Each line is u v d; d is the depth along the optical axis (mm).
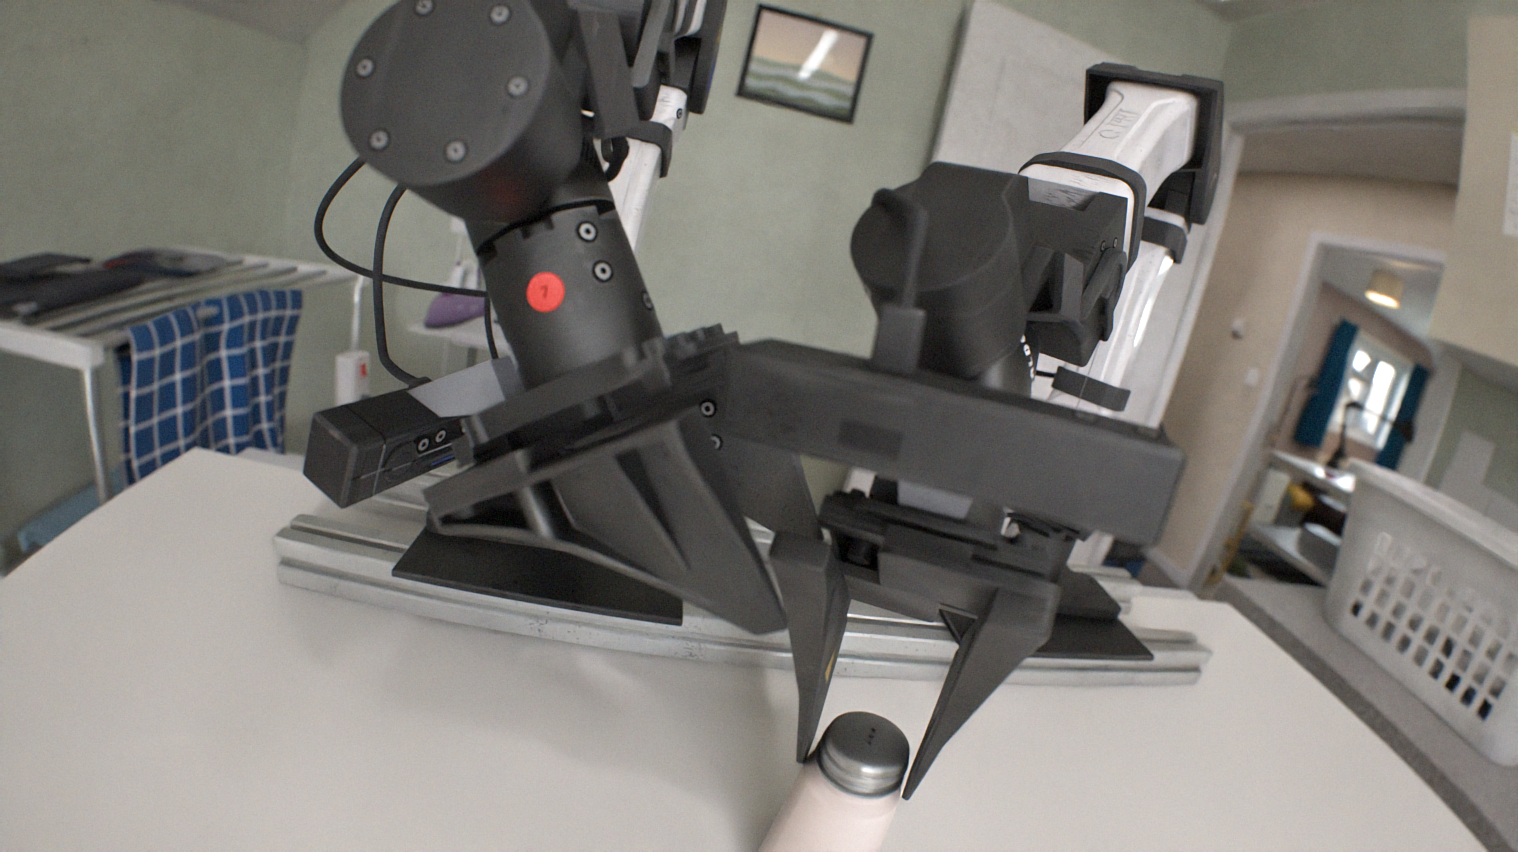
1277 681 550
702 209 1667
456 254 1636
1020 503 154
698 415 183
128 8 678
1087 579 576
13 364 661
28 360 701
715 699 402
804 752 254
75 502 768
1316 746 442
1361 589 758
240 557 387
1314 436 5107
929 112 1621
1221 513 2915
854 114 1595
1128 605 634
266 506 457
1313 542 3602
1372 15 985
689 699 397
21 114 515
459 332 1284
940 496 203
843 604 270
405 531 489
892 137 1640
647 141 406
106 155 787
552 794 298
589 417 209
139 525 369
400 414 228
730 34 1506
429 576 373
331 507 488
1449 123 848
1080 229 257
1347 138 1886
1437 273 2755
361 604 390
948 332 209
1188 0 1522
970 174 210
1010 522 533
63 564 293
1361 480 725
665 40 206
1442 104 824
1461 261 674
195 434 672
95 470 503
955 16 1527
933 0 1507
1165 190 402
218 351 725
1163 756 417
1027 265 235
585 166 209
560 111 152
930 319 205
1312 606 818
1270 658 598
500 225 199
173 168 1010
